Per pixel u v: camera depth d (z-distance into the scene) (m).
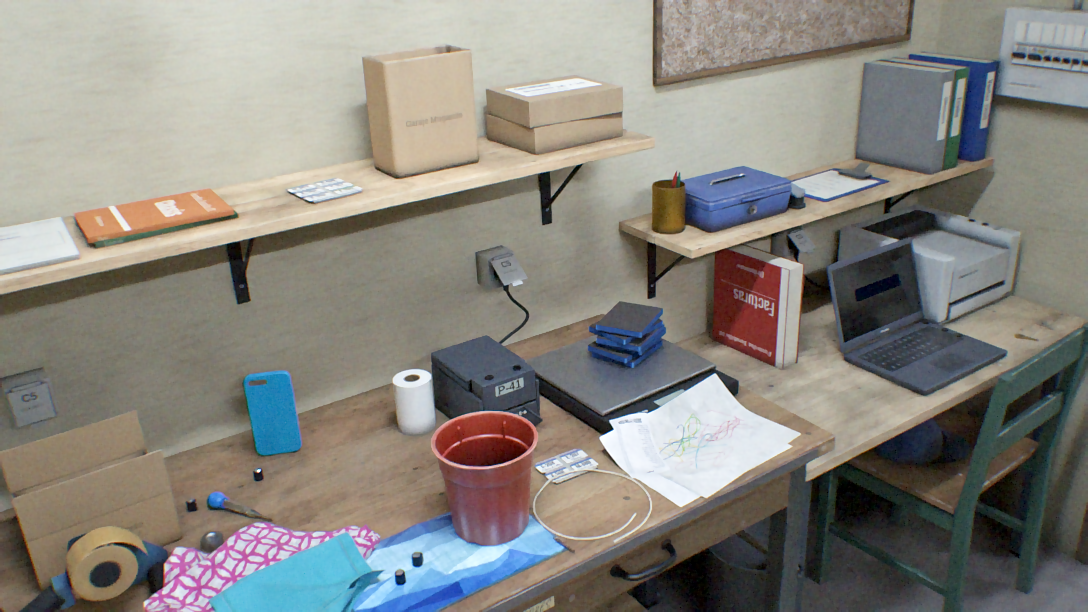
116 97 1.499
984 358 2.233
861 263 2.313
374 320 1.897
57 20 1.420
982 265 2.463
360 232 1.817
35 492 1.345
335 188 1.577
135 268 1.599
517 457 1.514
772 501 1.726
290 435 1.714
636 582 1.573
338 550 1.414
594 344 1.924
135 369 1.653
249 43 1.589
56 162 1.480
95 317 1.587
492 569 1.404
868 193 2.297
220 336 1.723
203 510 1.574
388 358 1.944
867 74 2.484
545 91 1.780
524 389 1.729
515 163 1.696
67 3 1.420
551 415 1.814
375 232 1.836
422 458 1.693
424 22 1.756
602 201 2.138
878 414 2.055
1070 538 2.706
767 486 1.702
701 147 2.260
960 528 2.231
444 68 1.613
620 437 1.674
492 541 1.448
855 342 2.305
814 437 1.704
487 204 1.963
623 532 1.475
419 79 1.593
